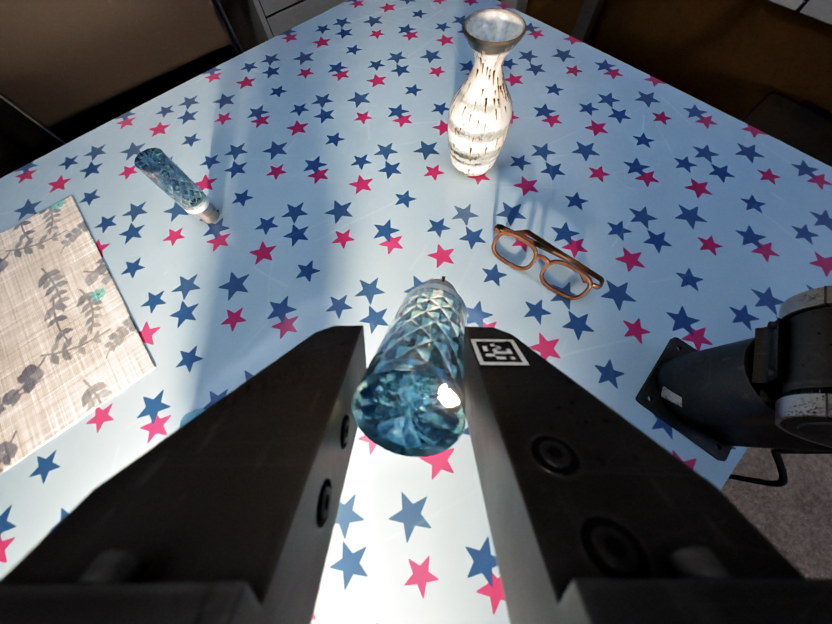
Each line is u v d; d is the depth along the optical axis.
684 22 0.991
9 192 0.414
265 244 0.367
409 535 0.252
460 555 0.246
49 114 0.513
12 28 0.422
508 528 0.050
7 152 1.012
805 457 0.890
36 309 0.342
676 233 0.354
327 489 0.055
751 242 0.346
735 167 0.389
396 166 0.407
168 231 0.379
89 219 0.391
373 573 0.244
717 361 0.229
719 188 0.377
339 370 0.073
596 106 0.439
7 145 1.044
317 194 0.393
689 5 0.958
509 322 0.320
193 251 0.367
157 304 0.341
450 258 0.351
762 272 0.332
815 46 0.829
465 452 0.275
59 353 0.321
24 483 0.276
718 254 0.342
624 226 0.360
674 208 0.367
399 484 0.267
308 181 0.402
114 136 0.449
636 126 0.421
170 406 0.298
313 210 0.384
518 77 0.469
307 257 0.358
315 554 0.050
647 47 1.102
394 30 0.528
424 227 0.368
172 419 0.294
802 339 0.181
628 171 0.391
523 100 0.449
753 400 0.204
